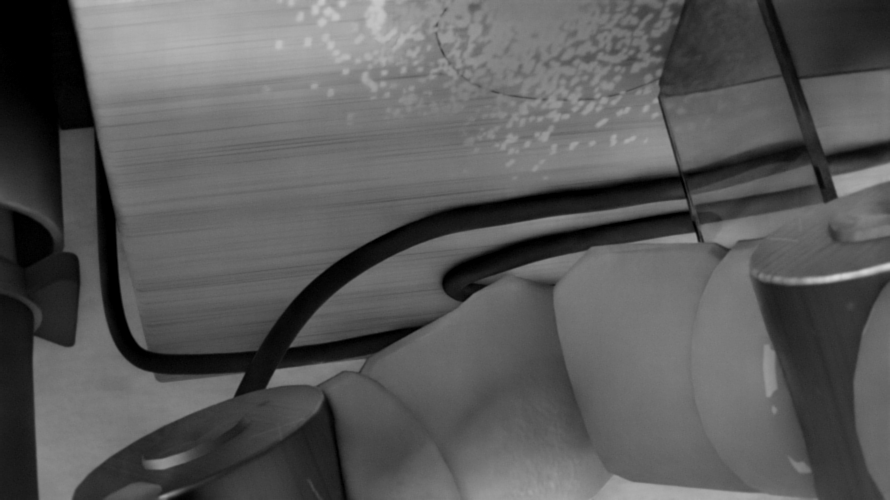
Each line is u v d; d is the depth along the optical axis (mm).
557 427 81
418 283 411
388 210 365
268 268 384
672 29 307
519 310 85
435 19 287
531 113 331
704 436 75
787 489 73
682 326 75
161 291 385
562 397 82
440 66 304
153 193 334
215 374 450
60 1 365
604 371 80
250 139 319
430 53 300
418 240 364
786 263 67
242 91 300
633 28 304
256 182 338
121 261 471
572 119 337
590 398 81
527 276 421
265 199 347
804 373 67
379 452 76
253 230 361
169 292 387
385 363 81
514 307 85
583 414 82
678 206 394
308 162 334
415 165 345
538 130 339
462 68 308
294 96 306
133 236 352
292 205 353
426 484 76
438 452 78
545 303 86
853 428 65
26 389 323
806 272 65
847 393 65
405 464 76
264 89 301
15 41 349
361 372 82
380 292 412
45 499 431
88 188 482
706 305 74
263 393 83
